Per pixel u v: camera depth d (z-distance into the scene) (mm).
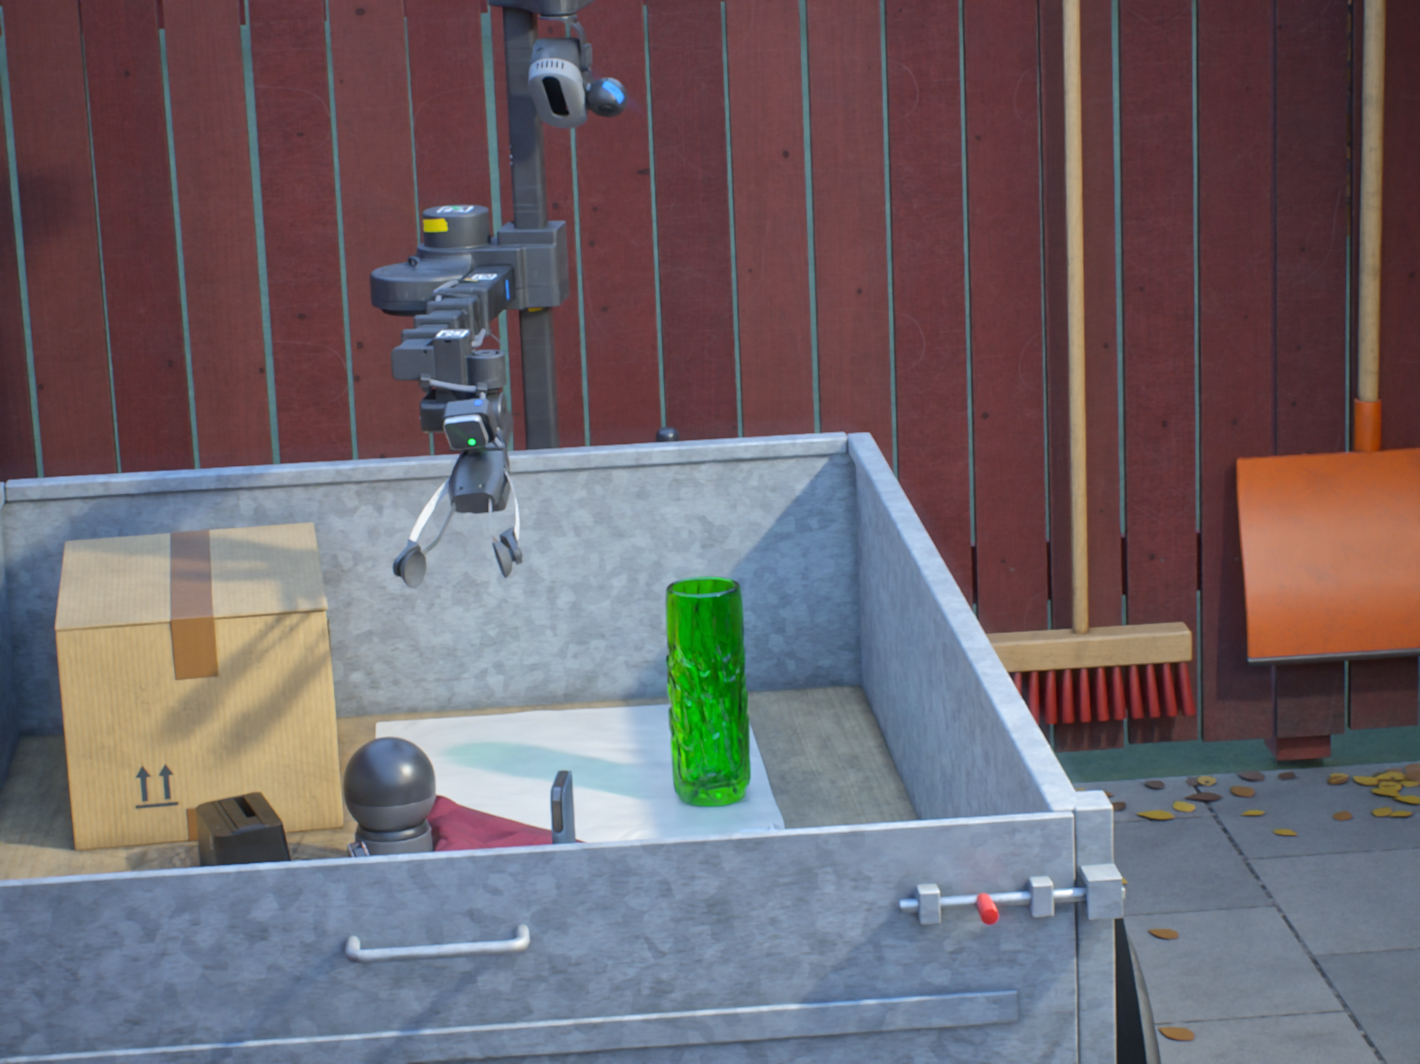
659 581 4360
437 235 4347
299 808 3938
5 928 2870
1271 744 5668
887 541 4046
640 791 4032
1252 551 5415
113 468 5321
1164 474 5457
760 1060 2951
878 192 5313
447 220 4337
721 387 5367
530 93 4320
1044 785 2991
